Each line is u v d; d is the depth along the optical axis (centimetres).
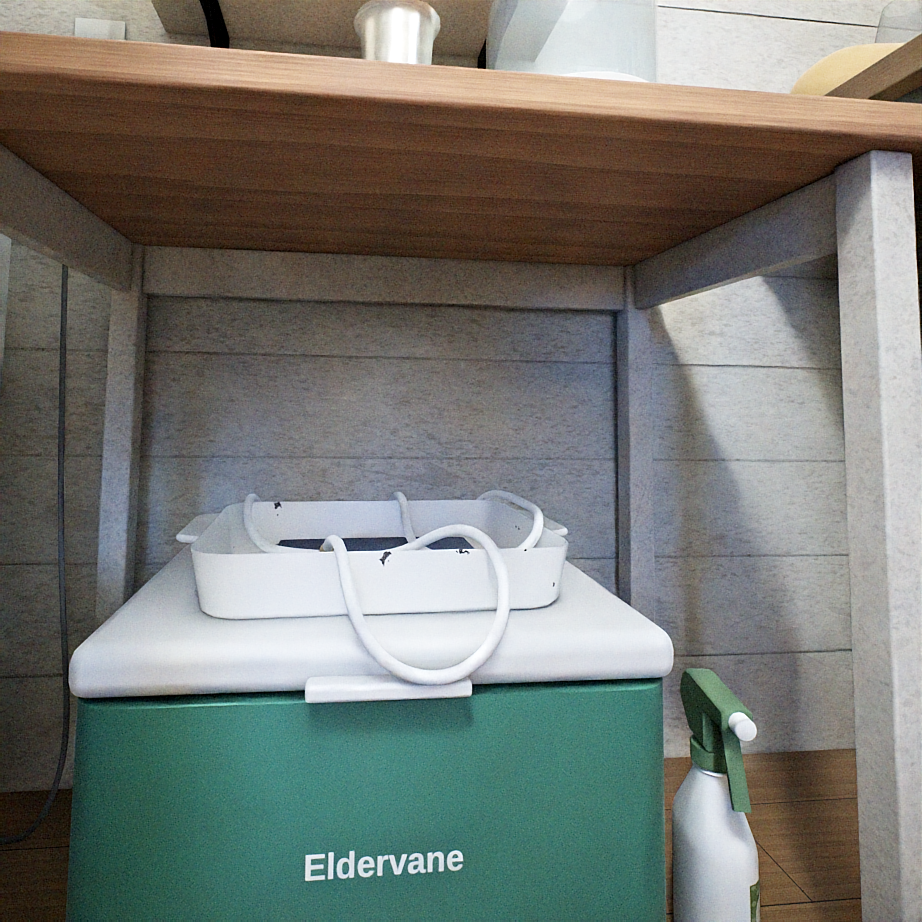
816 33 93.3
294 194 55.7
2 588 74.7
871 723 42.6
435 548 59.1
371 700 39.4
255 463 79.2
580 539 83.4
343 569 42.1
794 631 85.9
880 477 42.4
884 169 43.7
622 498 81.0
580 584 55.3
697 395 86.8
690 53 90.6
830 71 73.8
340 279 77.6
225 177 51.7
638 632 44.3
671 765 80.9
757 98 41.0
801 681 85.5
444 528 50.8
